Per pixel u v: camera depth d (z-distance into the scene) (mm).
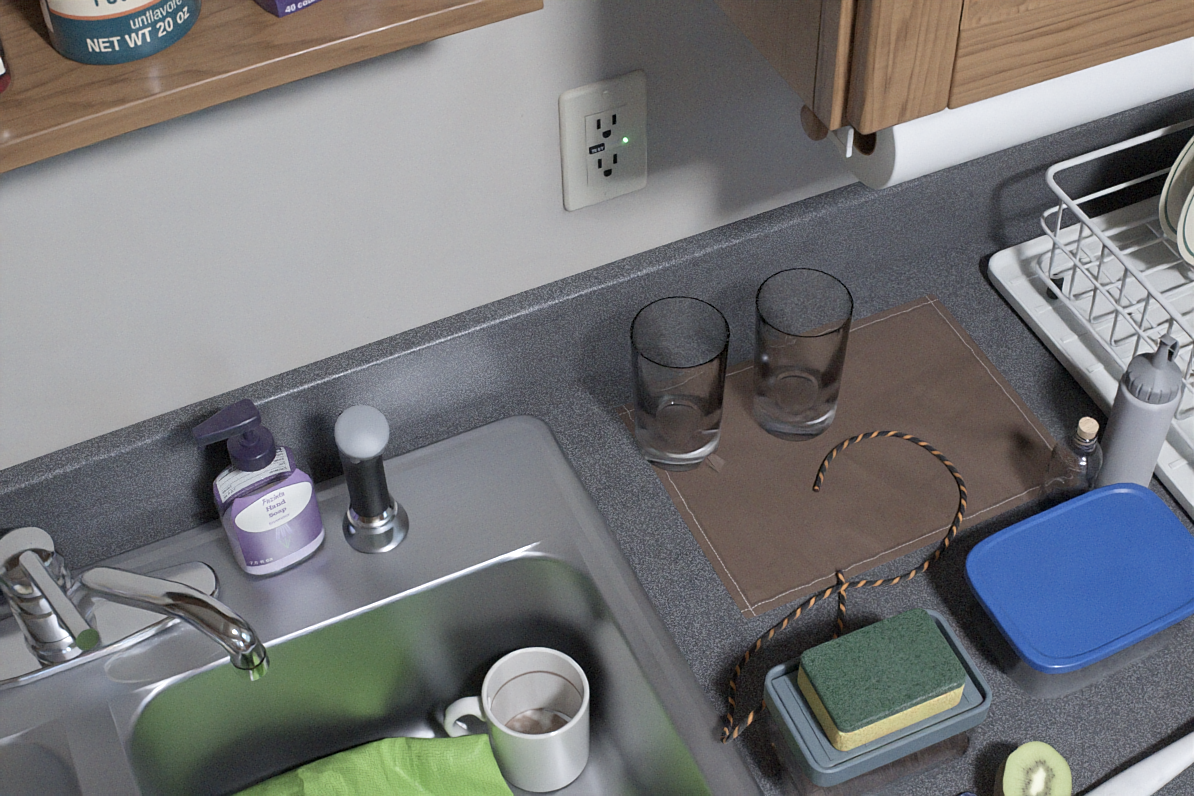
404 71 1095
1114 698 1143
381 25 879
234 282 1158
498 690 1294
